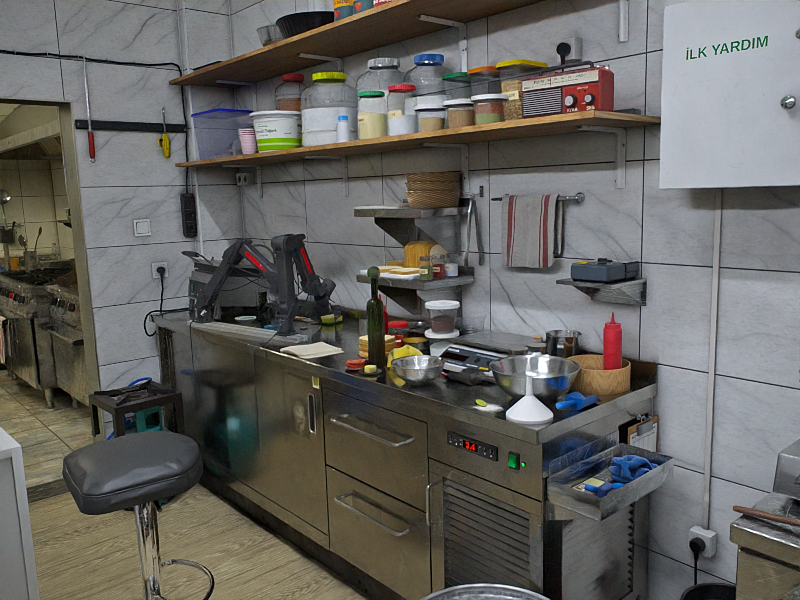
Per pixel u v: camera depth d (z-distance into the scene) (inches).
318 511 99.80
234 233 149.34
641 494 67.36
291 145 113.66
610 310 83.31
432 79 101.30
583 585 74.06
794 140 59.96
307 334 113.03
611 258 82.30
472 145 96.91
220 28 142.72
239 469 118.13
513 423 67.09
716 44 63.93
